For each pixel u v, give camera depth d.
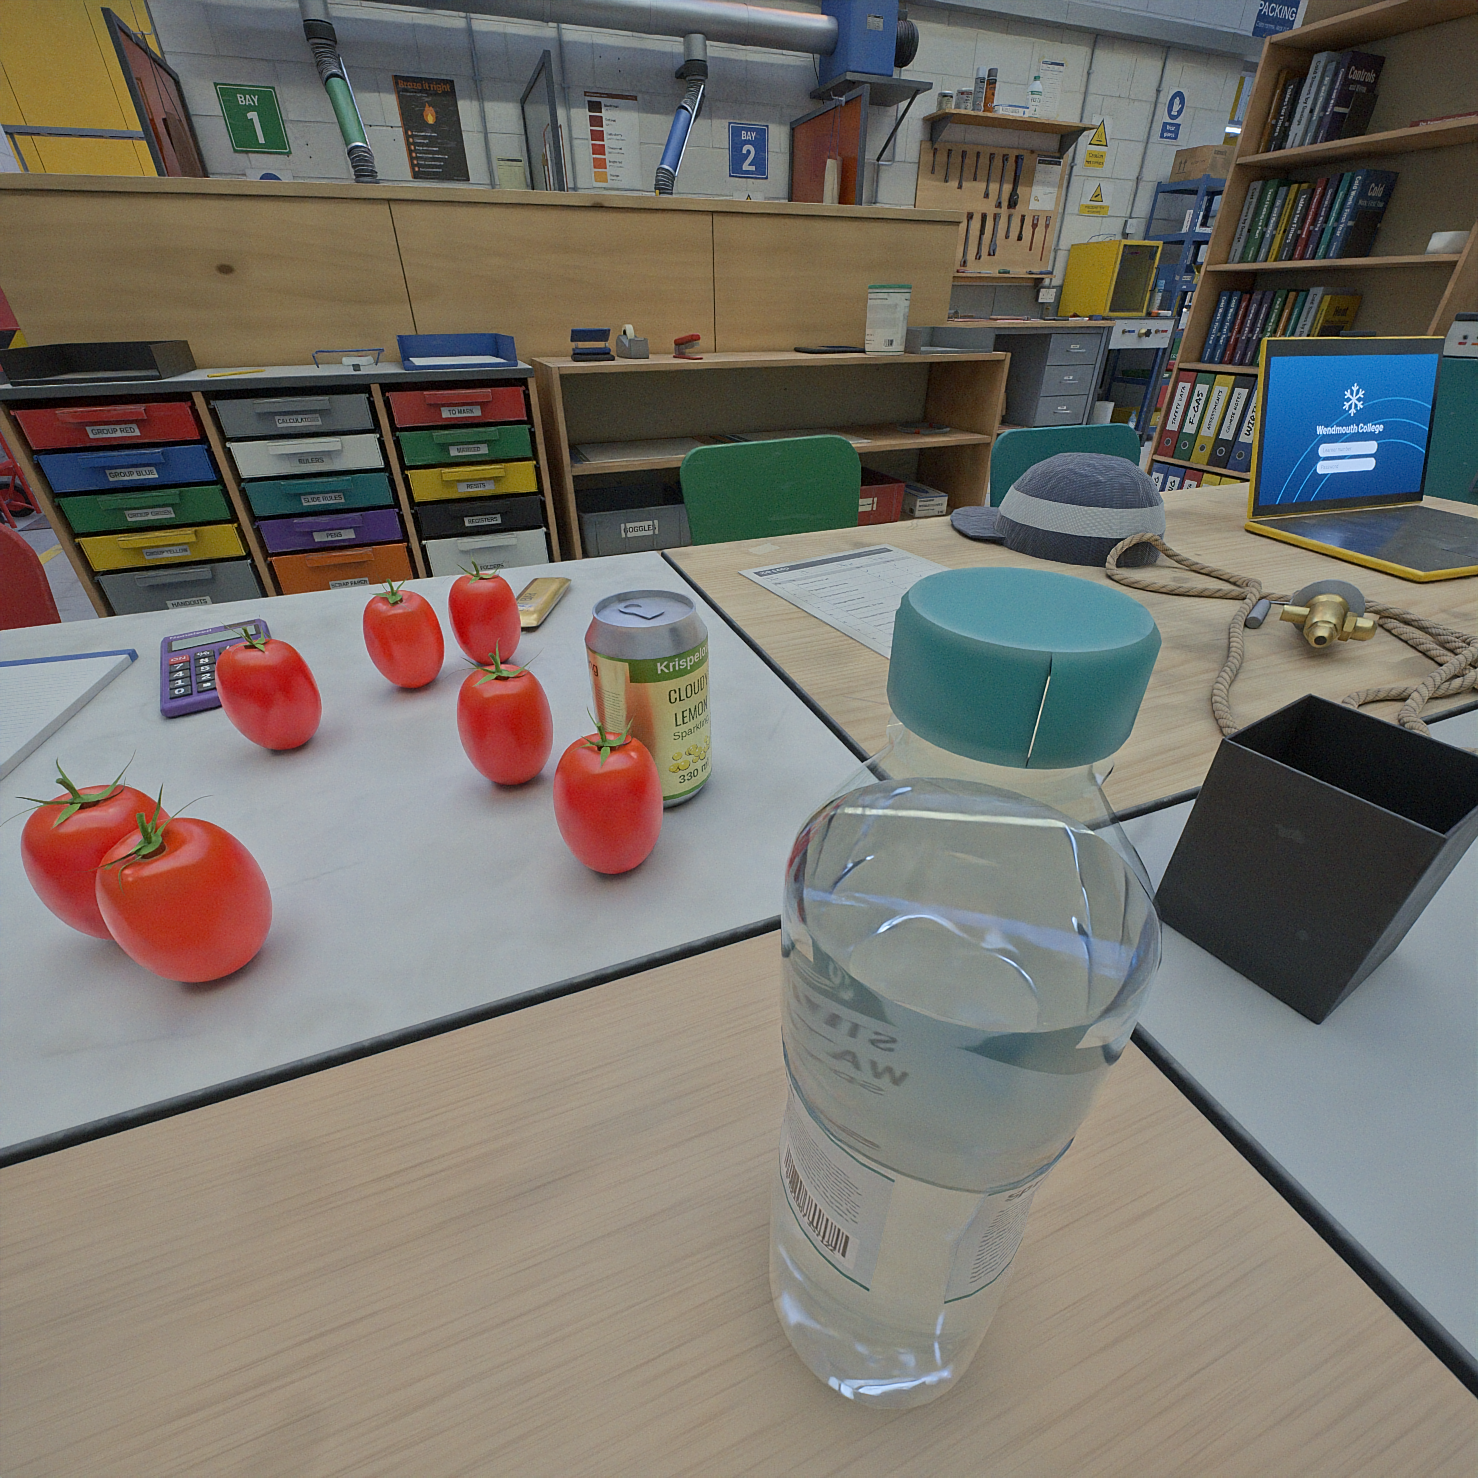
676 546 2.088
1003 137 4.676
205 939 0.276
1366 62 2.187
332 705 0.513
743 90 4.028
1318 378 0.868
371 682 0.544
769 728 0.482
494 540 1.825
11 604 0.866
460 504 1.771
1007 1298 0.204
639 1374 0.190
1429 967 0.305
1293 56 2.324
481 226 1.817
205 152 3.361
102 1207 0.225
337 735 0.477
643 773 0.327
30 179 1.484
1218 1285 0.206
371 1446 0.177
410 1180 0.232
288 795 0.418
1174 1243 0.216
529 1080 0.263
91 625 0.647
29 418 1.396
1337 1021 0.282
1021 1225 0.148
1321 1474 0.172
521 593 0.668
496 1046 0.275
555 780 0.330
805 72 4.093
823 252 2.155
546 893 0.347
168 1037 0.278
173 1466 0.174
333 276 1.757
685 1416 0.182
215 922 0.276
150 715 0.501
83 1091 0.259
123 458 1.464
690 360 1.853
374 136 3.555
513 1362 0.192
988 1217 0.128
